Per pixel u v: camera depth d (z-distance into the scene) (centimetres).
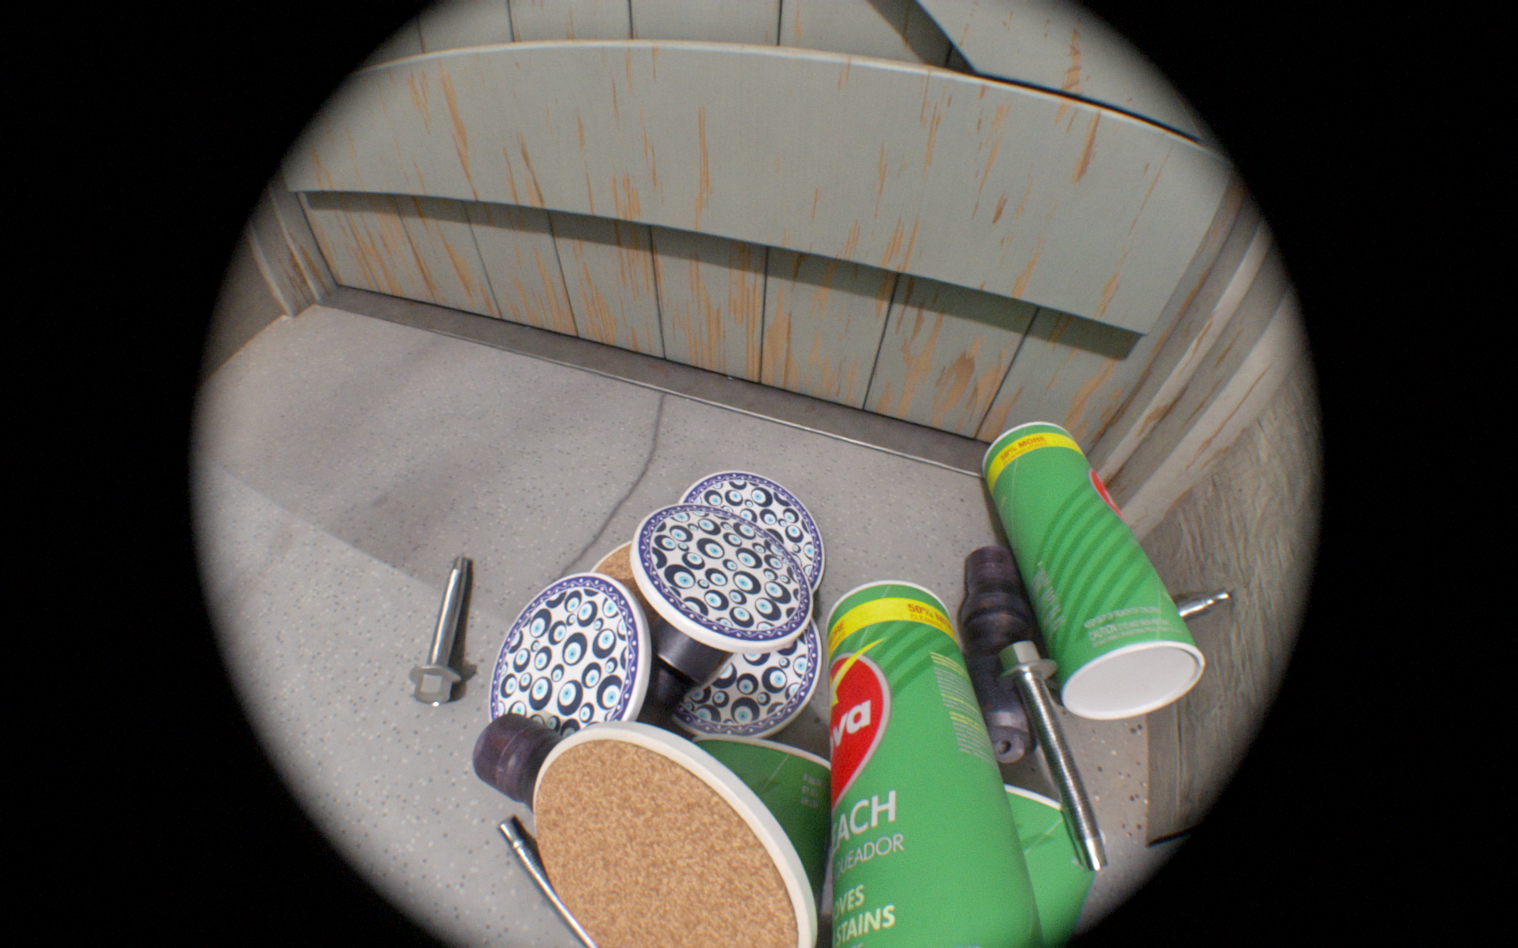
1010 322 31.6
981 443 39.7
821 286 34.5
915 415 39.7
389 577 30.1
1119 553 23.0
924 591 24.6
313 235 48.5
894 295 33.3
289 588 28.9
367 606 28.7
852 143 25.4
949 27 20.2
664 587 21.9
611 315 43.0
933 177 25.2
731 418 41.1
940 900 11.9
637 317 42.2
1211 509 25.7
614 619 22.9
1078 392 33.2
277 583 29.1
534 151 31.6
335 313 50.7
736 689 26.0
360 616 28.2
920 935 11.3
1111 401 32.7
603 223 36.6
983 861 12.9
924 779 15.4
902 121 23.8
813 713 26.1
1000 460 32.6
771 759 18.8
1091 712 22.7
